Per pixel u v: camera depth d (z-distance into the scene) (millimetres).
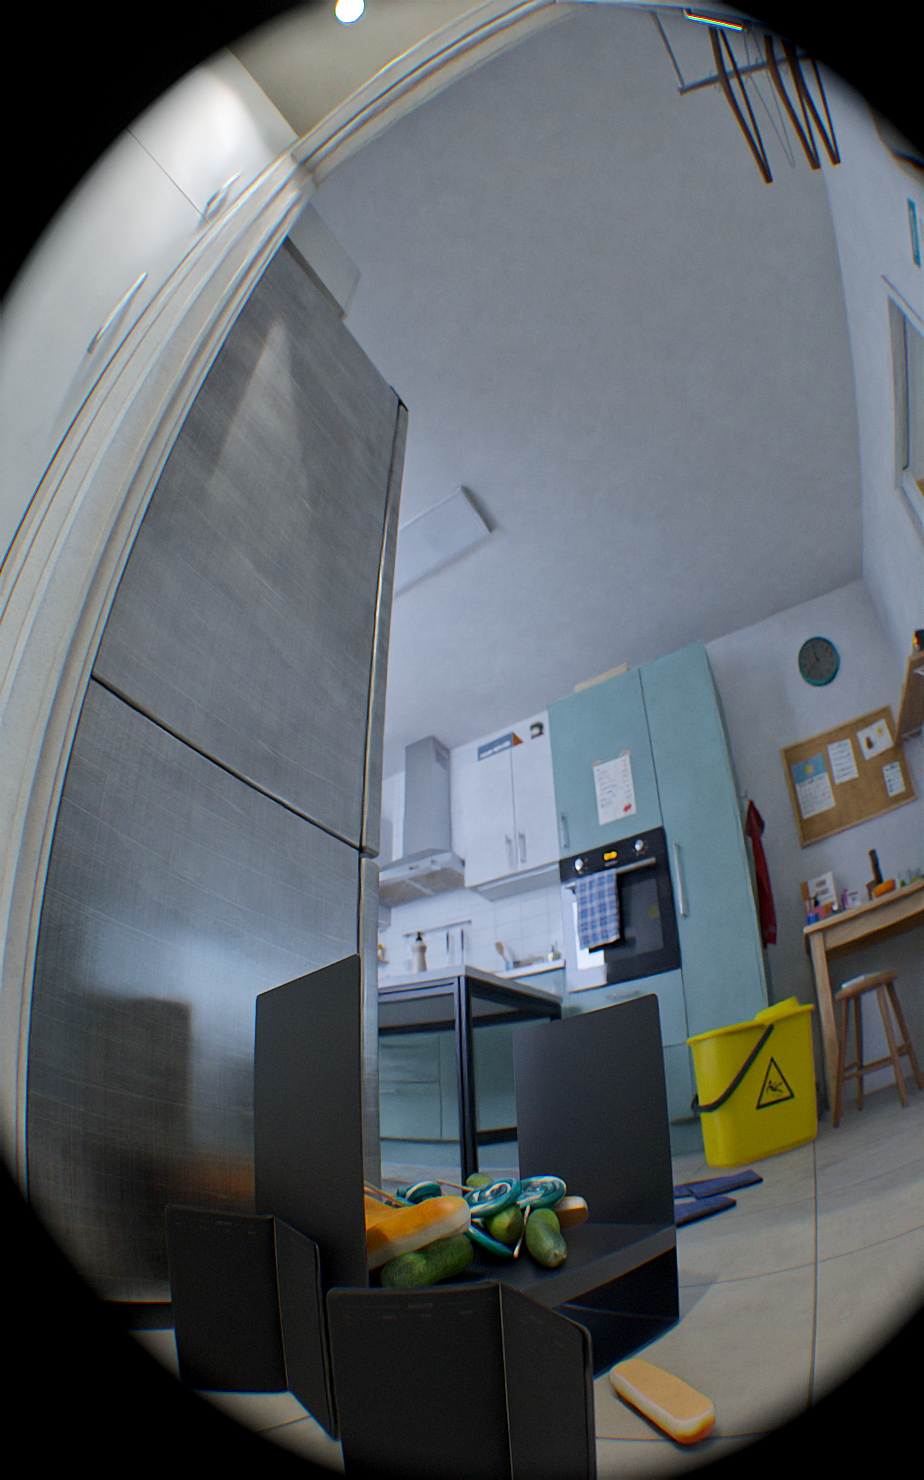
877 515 2575
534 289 1979
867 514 2758
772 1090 1685
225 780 793
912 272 1213
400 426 1599
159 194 718
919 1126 1110
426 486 2697
